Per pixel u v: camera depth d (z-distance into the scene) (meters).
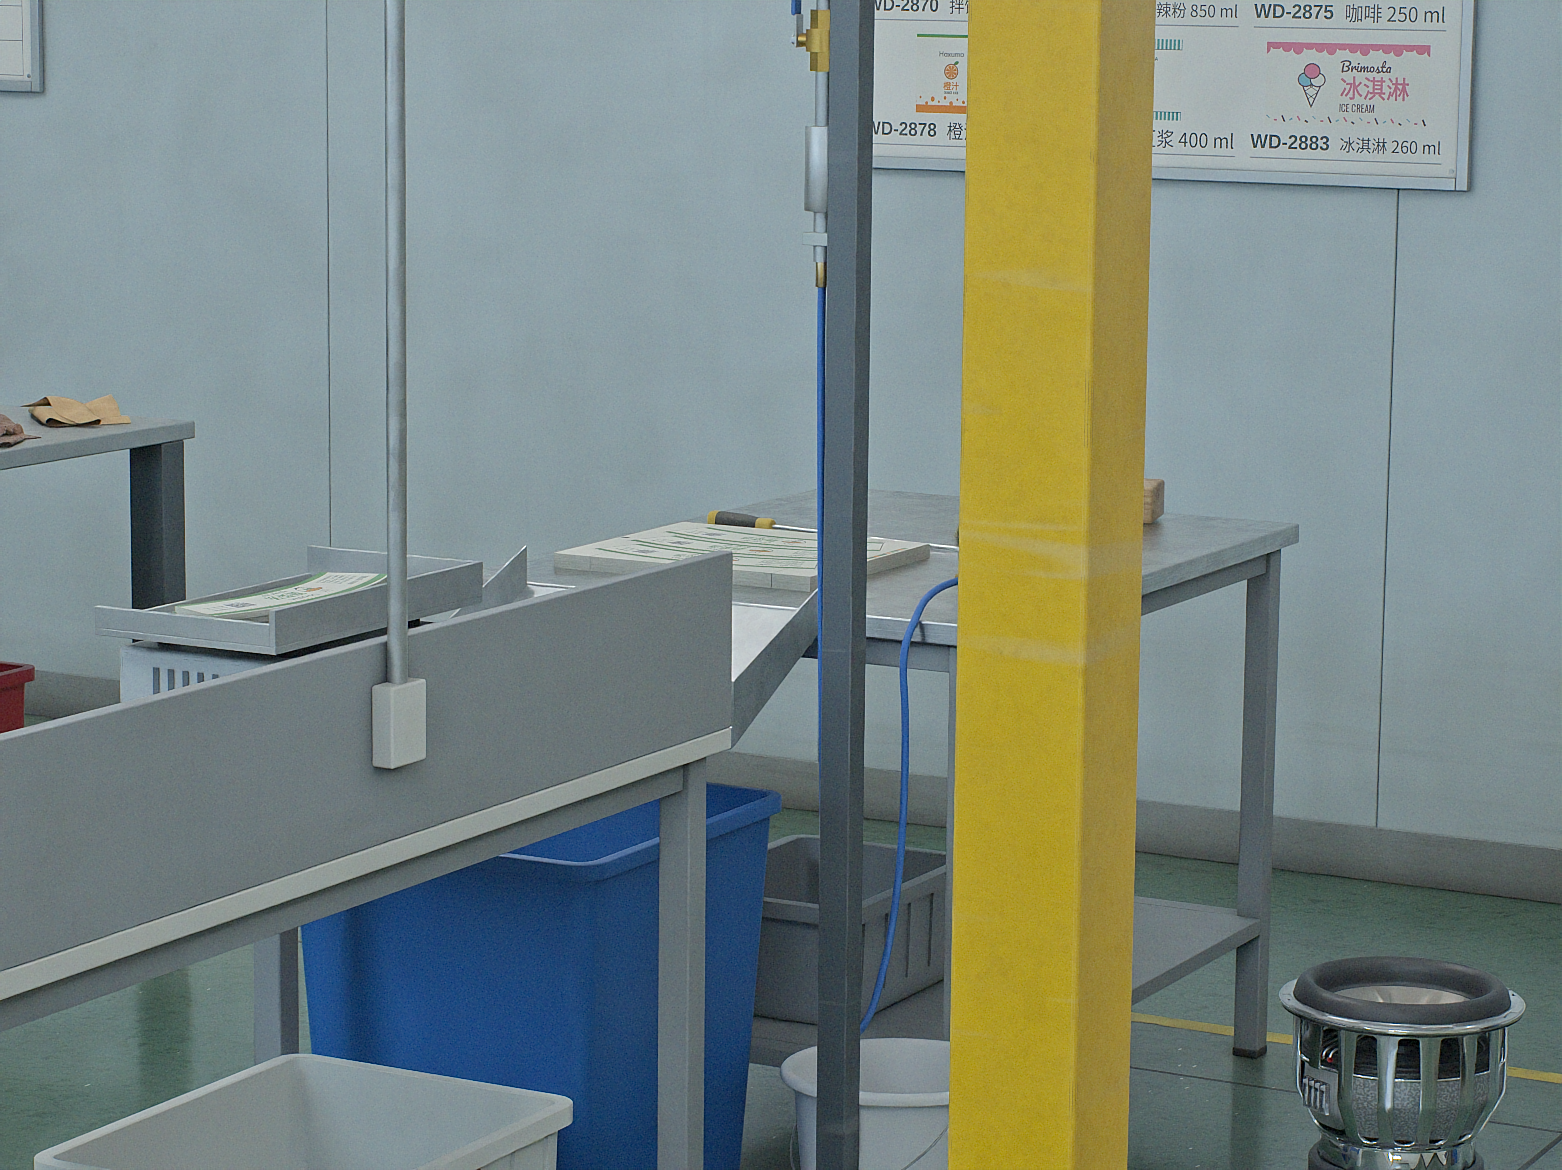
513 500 8.122
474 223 8.079
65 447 6.414
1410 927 7.001
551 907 4.780
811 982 5.476
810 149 4.747
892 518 6.076
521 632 4.126
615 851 5.277
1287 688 7.380
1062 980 2.549
